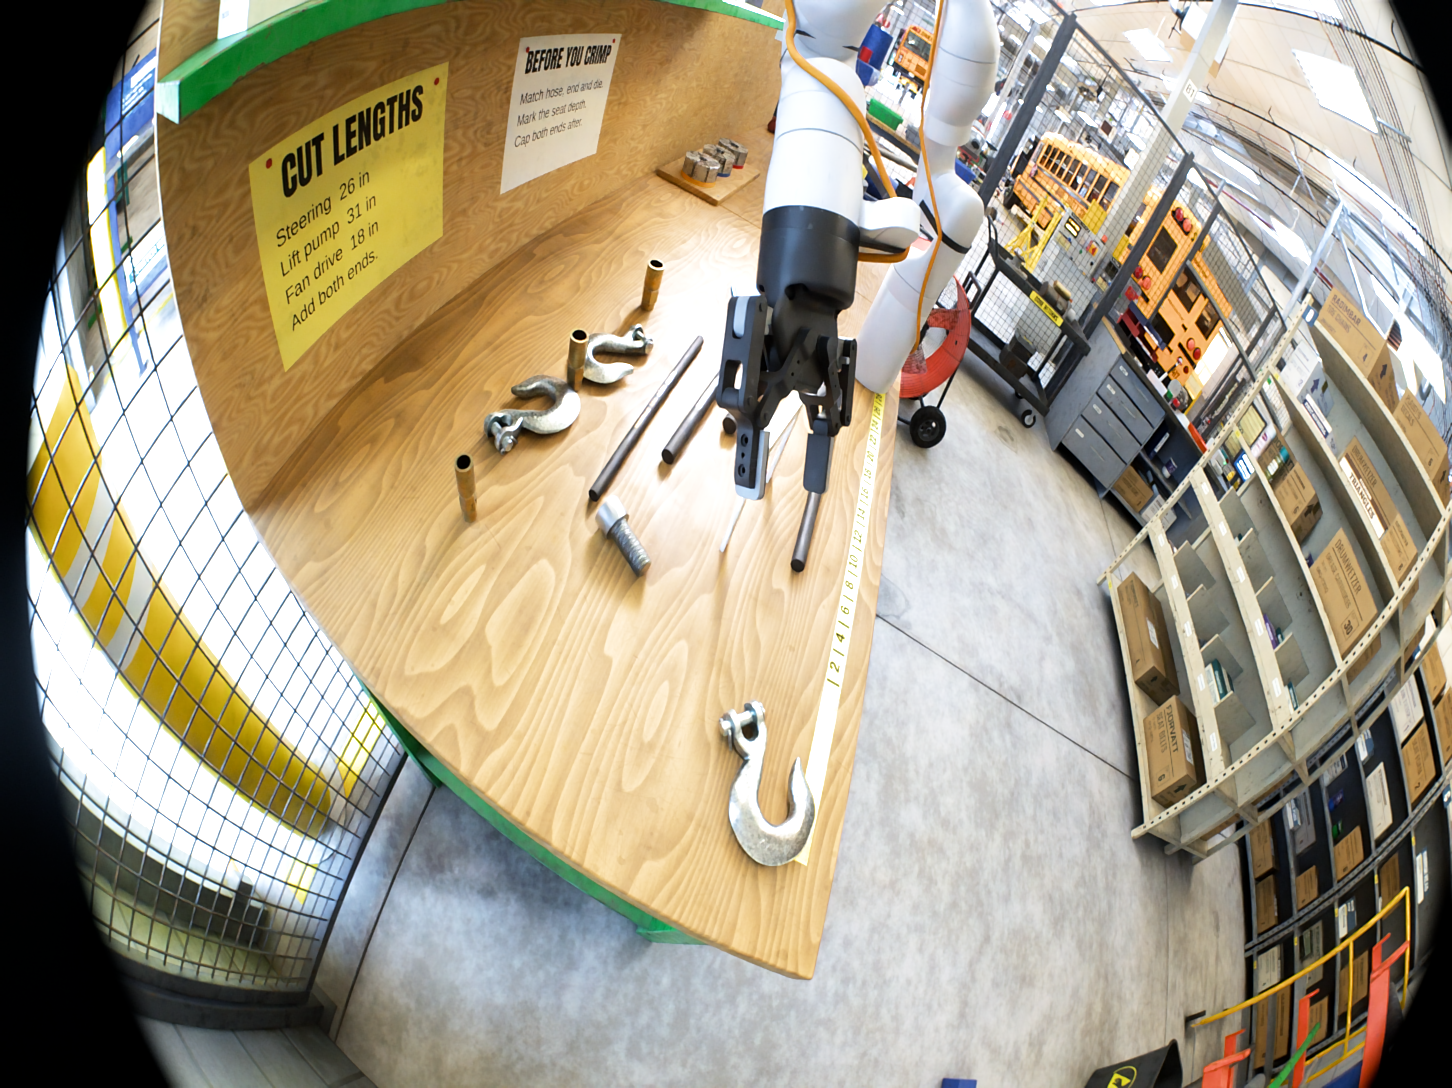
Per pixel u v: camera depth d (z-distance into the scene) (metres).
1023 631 2.097
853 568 0.583
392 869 0.742
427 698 0.314
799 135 0.287
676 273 0.777
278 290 0.245
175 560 0.610
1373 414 0.769
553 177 0.649
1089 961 1.266
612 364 0.573
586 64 0.567
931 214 0.635
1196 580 2.085
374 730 0.875
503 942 0.795
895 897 1.222
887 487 0.697
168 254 0.094
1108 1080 0.867
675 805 0.364
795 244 0.296
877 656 1.670
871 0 0.258
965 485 2.525
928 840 1.360
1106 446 3.248
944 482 2.443
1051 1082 0.954
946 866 1.329
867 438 0.741
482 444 0.456
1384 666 0.622
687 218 0.912
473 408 0.473
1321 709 1.004
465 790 0.766
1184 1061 1.006
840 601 0.548
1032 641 2.090
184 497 0.698
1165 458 3.531
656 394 0.583
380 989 0.576
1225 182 7.894
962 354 2.233
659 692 0.410
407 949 0.667
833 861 0.387
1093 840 1.596
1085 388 3.198
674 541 0.499
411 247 0.421
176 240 0.098
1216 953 1.441
